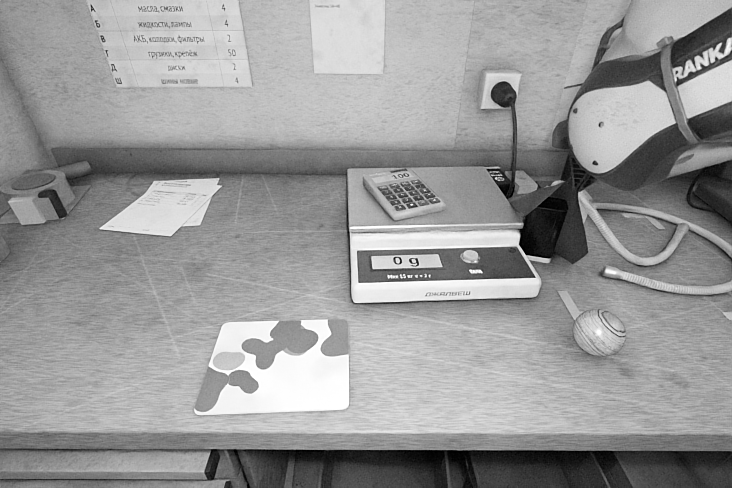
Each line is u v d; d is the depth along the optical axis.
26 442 0.443
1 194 0.834
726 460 1.004
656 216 0.797
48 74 0.851
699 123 0.223
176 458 0.500
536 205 0.610
